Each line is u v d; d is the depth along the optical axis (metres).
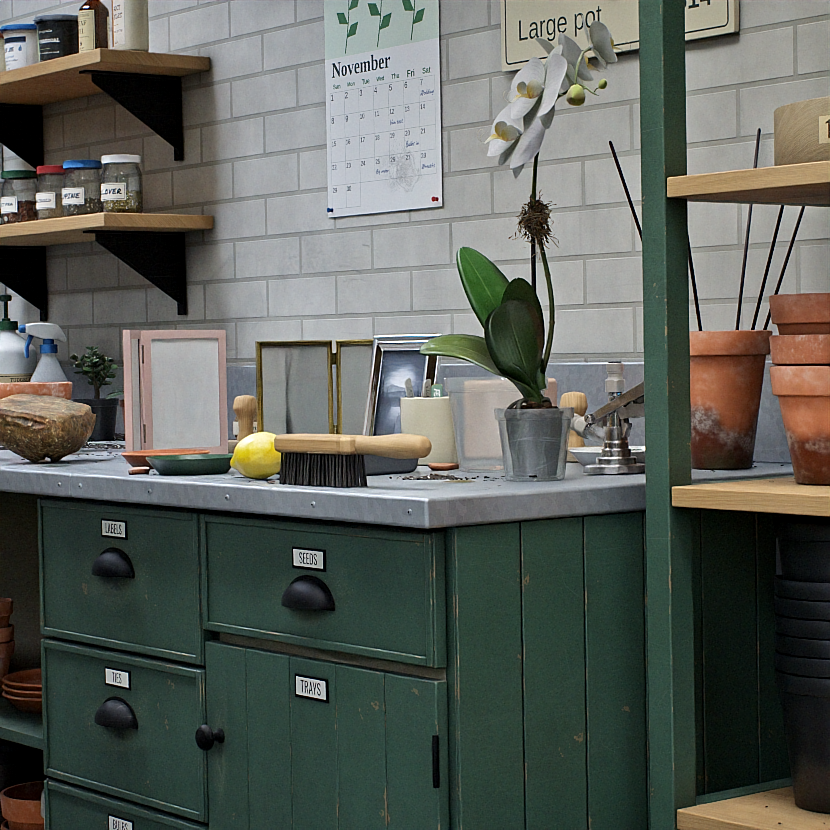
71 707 3.106
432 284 3.576
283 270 3.917
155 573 2.909
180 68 4.043
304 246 3.862
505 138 2.612
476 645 2.452
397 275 3.650
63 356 4.574
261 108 3.955
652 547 2.542
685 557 2.536
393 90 3.636
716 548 2.691
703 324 3.089
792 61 2.940
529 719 2.503
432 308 3.579
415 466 2.882
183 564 2.852
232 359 4.060
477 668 2.454
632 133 3.190
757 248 3.002
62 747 3.131
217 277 4.091
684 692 2.538
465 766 2.445
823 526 2.454
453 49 3.512
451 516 2.420
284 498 2.616
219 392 3.446
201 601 2.821
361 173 3.715
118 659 2.988
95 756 3.056
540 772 2.515
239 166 4.019
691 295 3.106
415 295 3.613
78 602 3.079
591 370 3.246
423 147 3.577
